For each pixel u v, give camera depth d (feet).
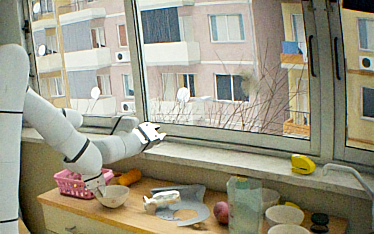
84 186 5.491
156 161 5.543
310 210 4.121
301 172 3.857
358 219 3.685
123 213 4.665
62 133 2.892
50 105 2.841
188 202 4.726
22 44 7.138
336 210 3.870
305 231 3.359
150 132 3.632
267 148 4.584
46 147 7.267
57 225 5.462
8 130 2.491
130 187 5.432
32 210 8.418
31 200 8.303
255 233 3.825
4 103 2.430
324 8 3.314
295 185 4.169
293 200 4.247
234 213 4.022
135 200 4.988
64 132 2.900
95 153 3.094
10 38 7.453
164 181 5.501
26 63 2.470
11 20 7.234
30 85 7.482
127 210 4.732
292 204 3.964
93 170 3.111
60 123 2.858
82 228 5.068
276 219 3.883
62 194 5.478
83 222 5.007
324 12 3.336
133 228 4.339
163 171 5.517
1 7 7.321
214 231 3.985
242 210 4.353
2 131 2.470
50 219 5.536
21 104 2.531
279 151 4.413
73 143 2.976
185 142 5.364
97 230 4.861
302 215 3.666
